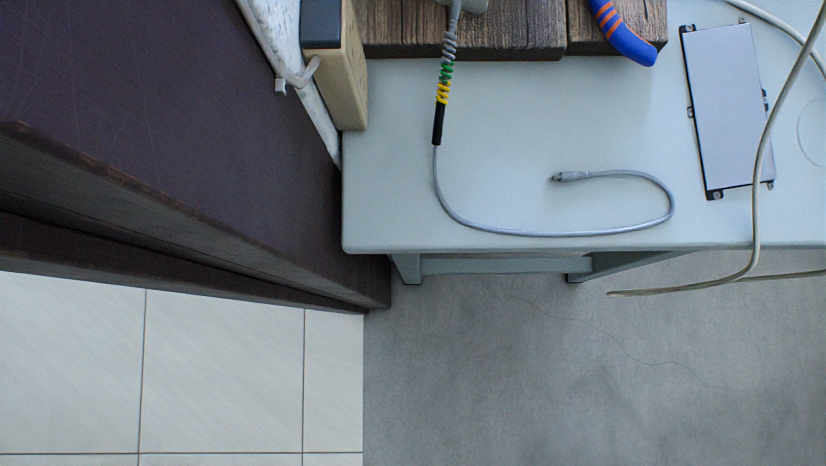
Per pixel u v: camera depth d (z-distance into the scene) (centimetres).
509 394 113.1
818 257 116.1
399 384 113.3
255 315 114.9
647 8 40.3
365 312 108.8
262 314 114.9
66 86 10.8
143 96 13.8
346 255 50.0
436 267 96.9
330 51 29.7
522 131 41.8
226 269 32.6
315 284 45.4
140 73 13.7
